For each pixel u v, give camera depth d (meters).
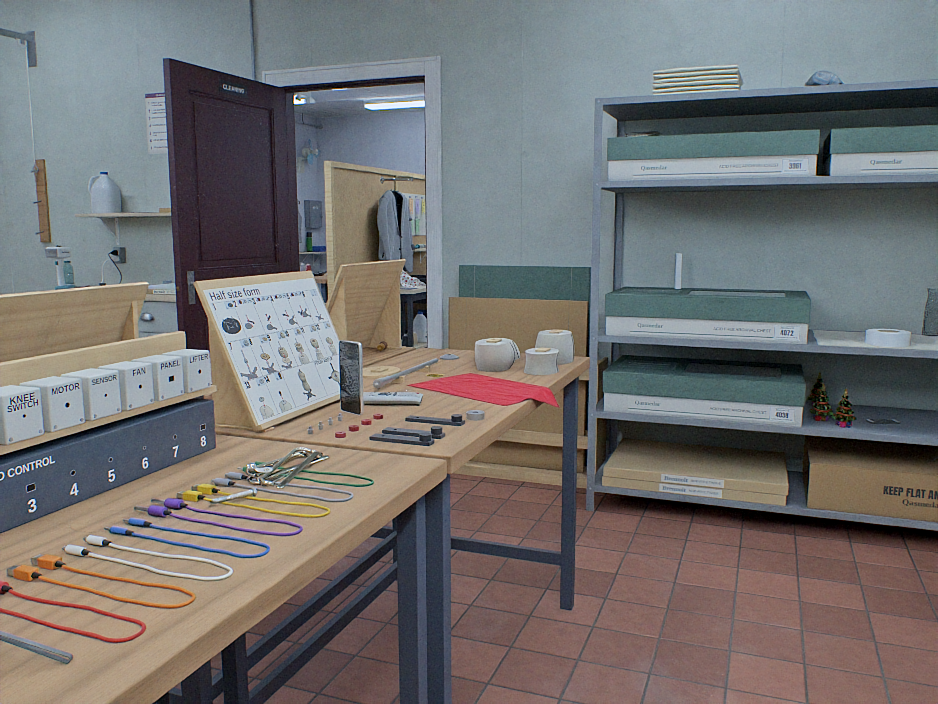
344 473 1.334
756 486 3.296
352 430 1.623
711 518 3.459
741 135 3.127
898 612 2.603
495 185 4.087
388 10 4.159
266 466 1.353
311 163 10.255
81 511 1.166
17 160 5.239
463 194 4.157
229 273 4.095
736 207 3.686
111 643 0.793
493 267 4.109
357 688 2.185
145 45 4.741
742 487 3.316
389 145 10.377
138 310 1.606
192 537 1.068
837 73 3.458
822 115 3.503
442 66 4.098
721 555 3.067
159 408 1.415
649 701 2.121
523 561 3.019
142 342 1.403
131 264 5.017
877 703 2.104
